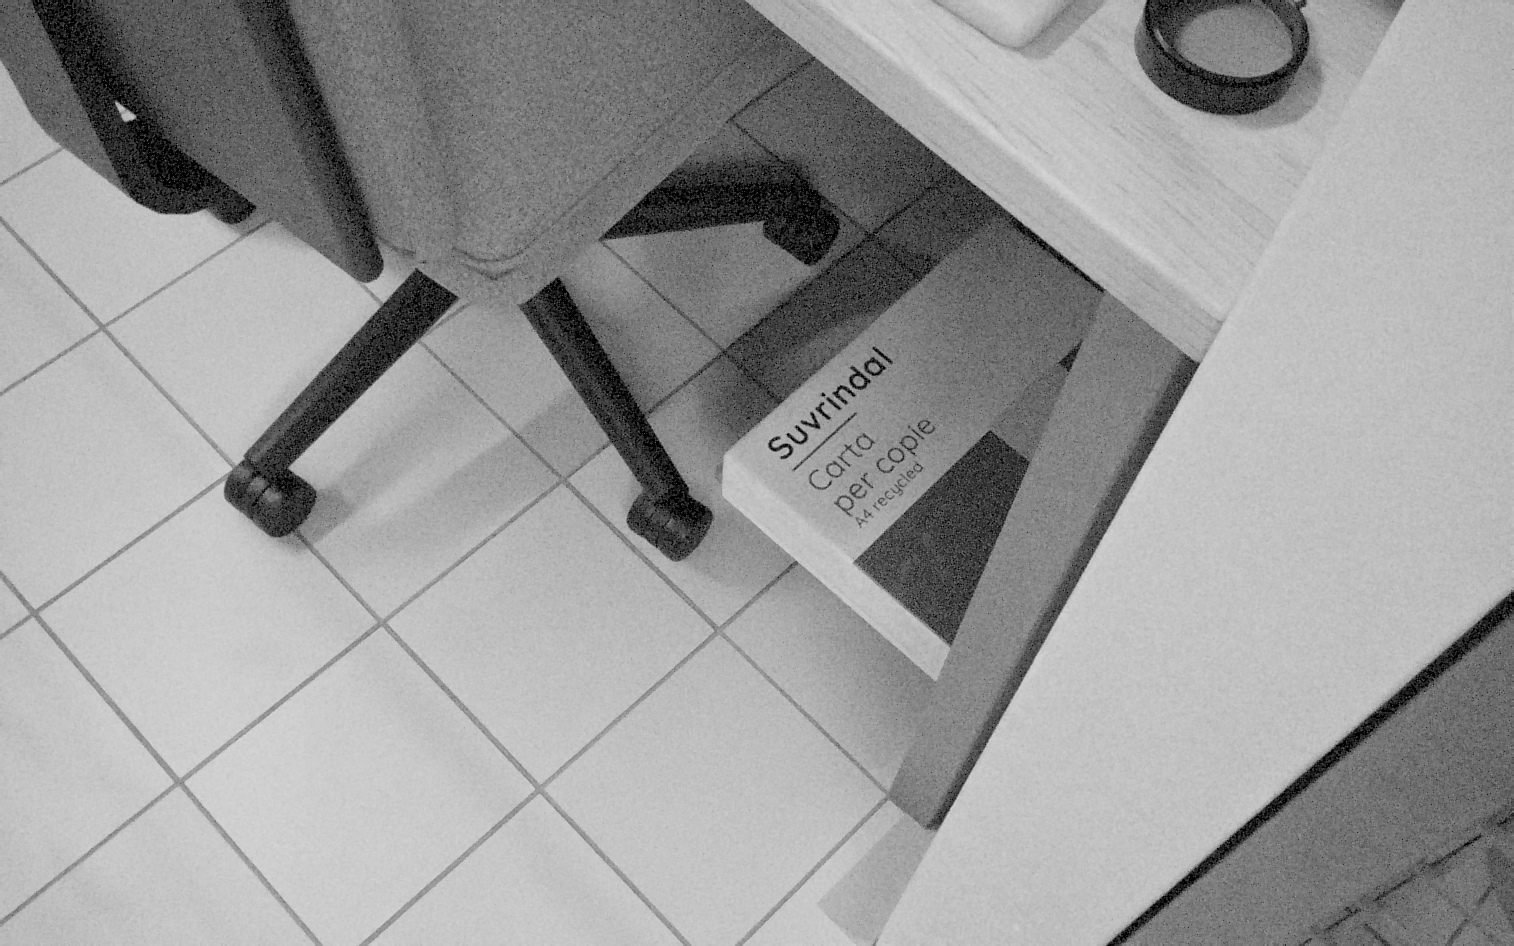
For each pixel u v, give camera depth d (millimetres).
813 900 1134
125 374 1289
